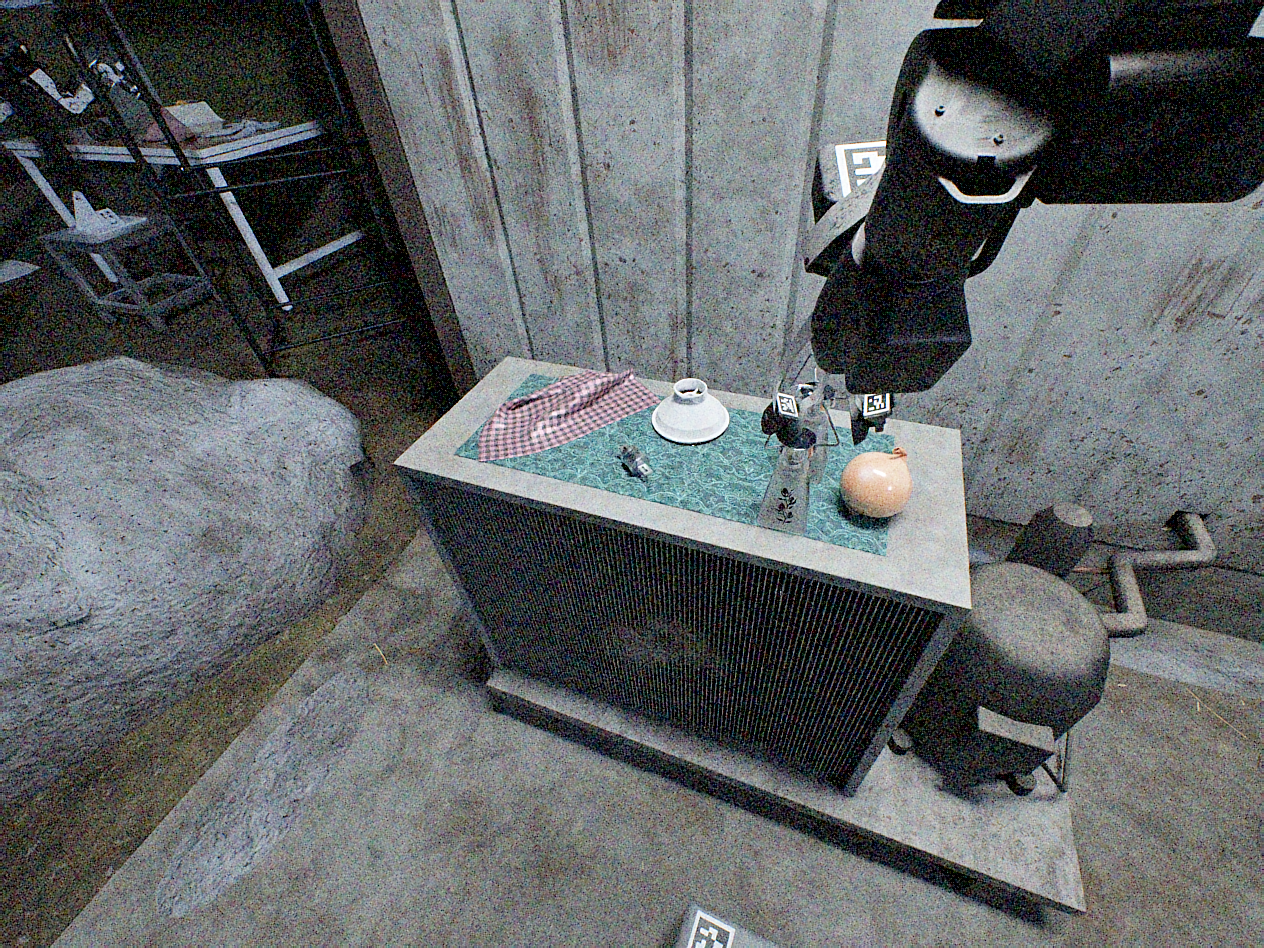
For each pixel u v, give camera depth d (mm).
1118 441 1088
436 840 1057
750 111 938
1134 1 142
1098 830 1013
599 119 1034
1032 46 161
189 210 1950
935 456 717
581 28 947
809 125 927
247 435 1489
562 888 990
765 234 1063
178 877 1032
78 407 1305
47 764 1170
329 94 2953
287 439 1545
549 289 1332
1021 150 159
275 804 1117
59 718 1160
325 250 3024
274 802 1120
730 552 625
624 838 1043
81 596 1149
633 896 976
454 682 1298
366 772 1157
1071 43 155
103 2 3059
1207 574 1203
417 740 1201
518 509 755
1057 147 165
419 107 1146
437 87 1105
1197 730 1133
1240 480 1052
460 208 1271
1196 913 919
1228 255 837
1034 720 775
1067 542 957
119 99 3617
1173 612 1300
